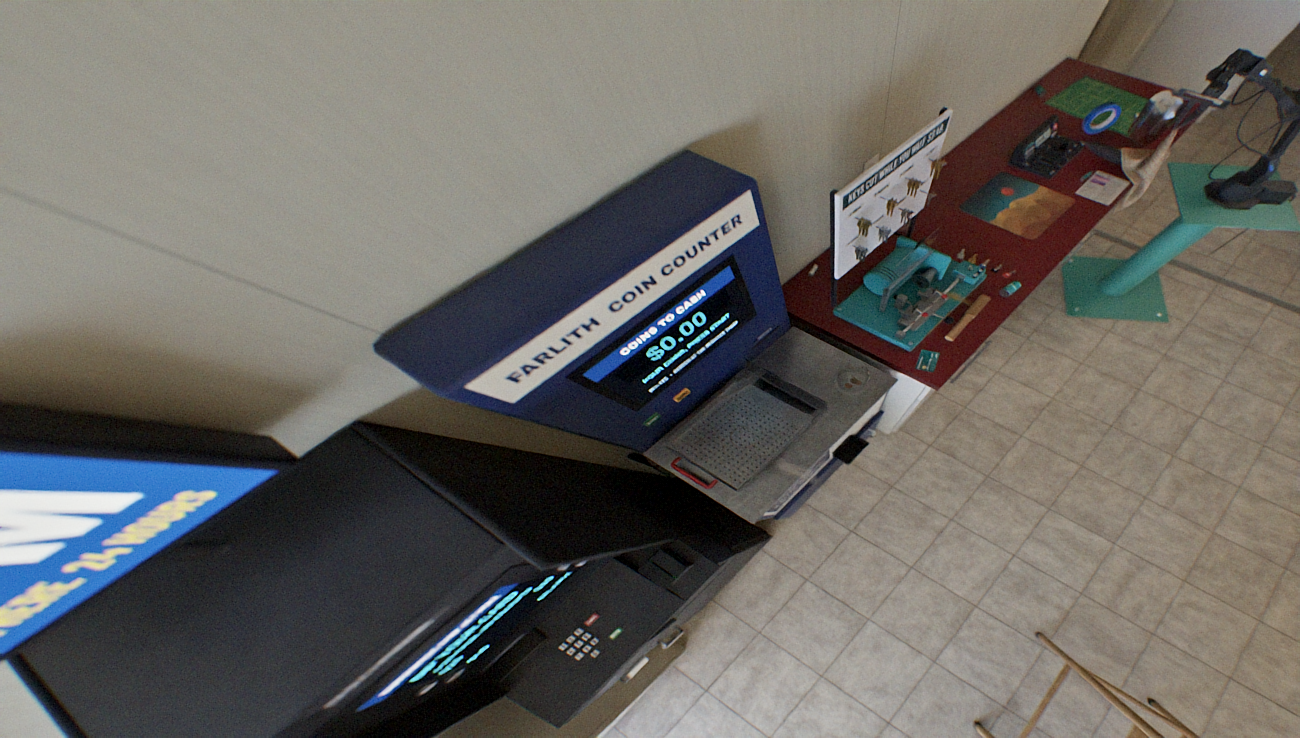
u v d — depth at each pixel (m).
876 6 0.788
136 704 0.470
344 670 0.482
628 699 1.218
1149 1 2.375
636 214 0.630
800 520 1.862
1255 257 2.438
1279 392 2.098
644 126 0.619
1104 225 2.541
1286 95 1.244
